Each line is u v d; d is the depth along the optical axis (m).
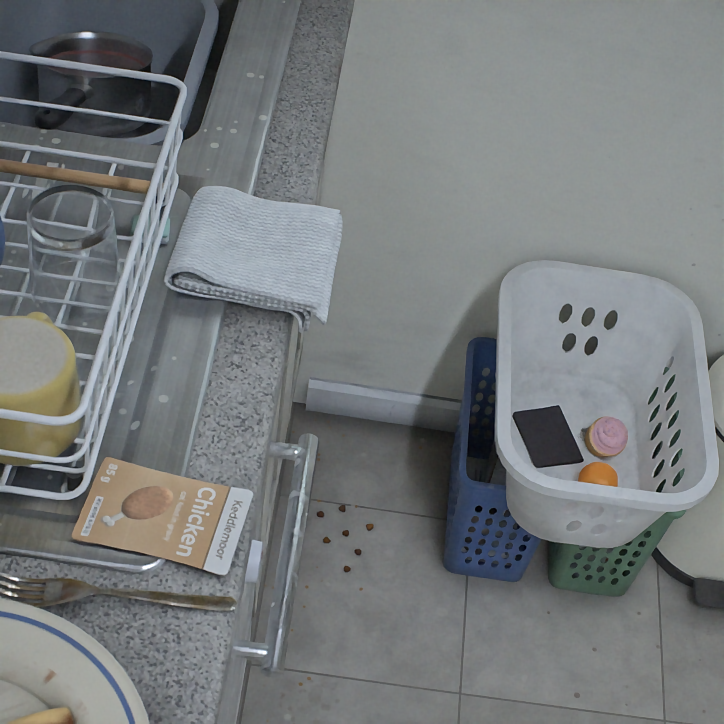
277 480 1.915
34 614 0.892
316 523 2.126
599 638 2.065
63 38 1.509
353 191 1.888
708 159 1.787
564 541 1.826
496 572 2.085
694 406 1.796
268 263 1.164
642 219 1.884
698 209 1.859
